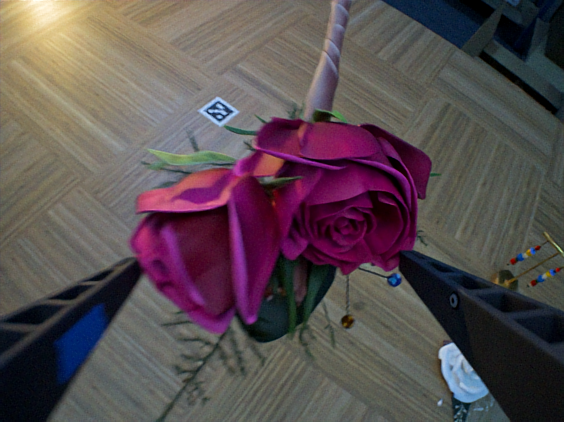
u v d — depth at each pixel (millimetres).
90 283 79
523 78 1243
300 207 96
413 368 440
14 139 474
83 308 68
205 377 391
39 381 51
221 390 388
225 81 601
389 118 639
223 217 89
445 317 76
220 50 635
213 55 626
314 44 696
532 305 62
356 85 662
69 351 61
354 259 105
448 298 75
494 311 59
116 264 95
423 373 440
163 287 104
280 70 640
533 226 595
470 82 752
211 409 376
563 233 605
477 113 705
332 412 399
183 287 90
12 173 451
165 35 629
